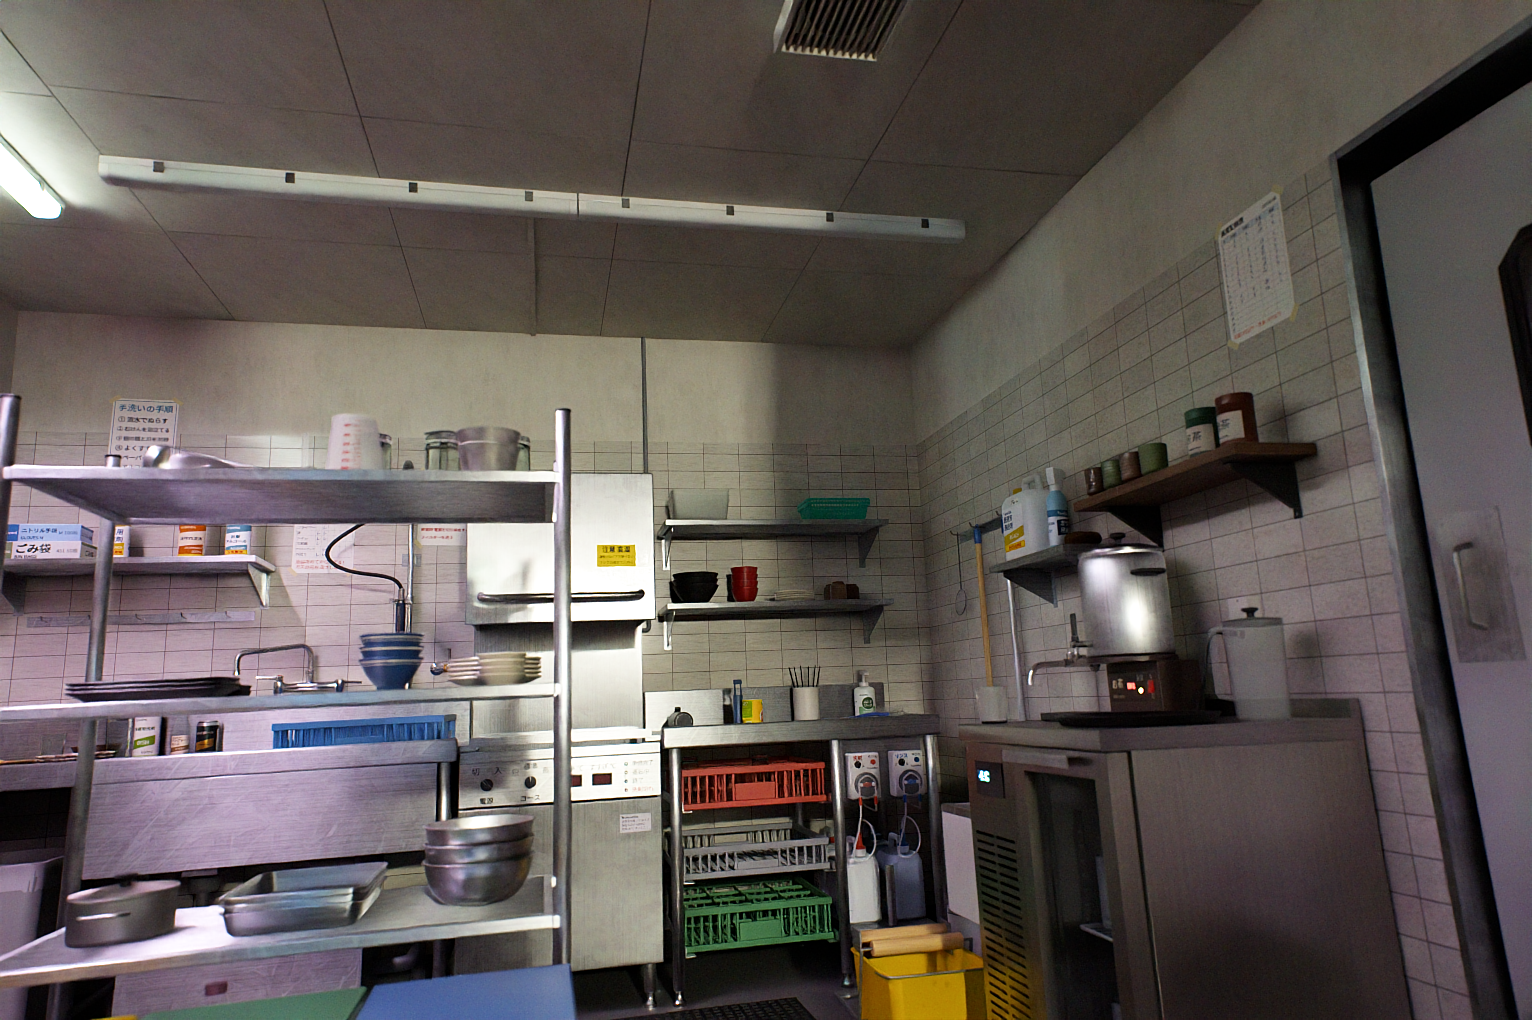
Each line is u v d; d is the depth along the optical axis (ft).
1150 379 9.029
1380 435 6.595
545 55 7.918
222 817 9.922
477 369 13.441
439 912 6.165
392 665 6.124
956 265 12.098
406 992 5.216
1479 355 6.118
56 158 9.149
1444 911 6.183
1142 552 8.212
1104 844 6.333
